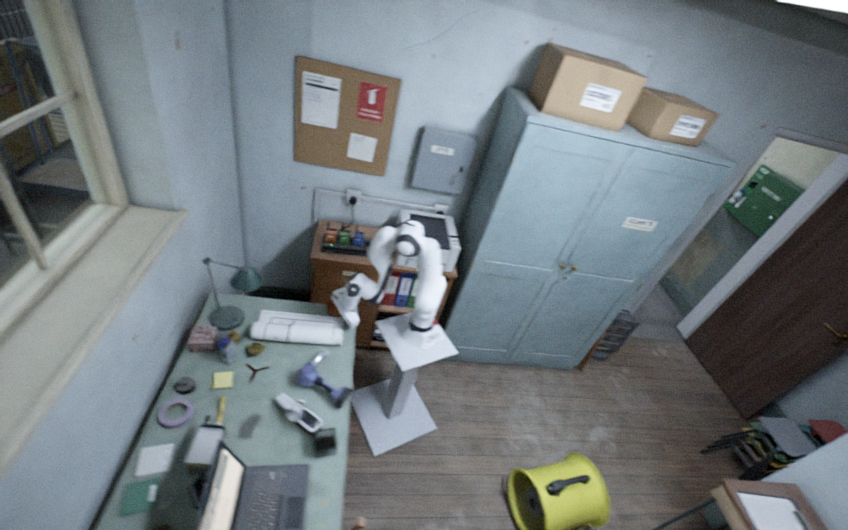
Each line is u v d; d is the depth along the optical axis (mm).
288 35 1921
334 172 2409
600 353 3424
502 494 2347
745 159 2596
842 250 2762
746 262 3438
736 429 3178
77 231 1358
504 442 2608
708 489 2700
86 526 1248
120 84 1285
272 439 1550
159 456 1407
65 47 1160
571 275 2501
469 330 2782
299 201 2518
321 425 1598
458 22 1946
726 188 2735
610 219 2245
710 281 4033
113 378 1293
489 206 2197
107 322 1158
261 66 1998
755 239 3642
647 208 2216
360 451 2343
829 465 1964
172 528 1269
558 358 3086
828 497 1952
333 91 2088
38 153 3336
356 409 2527
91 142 1343
